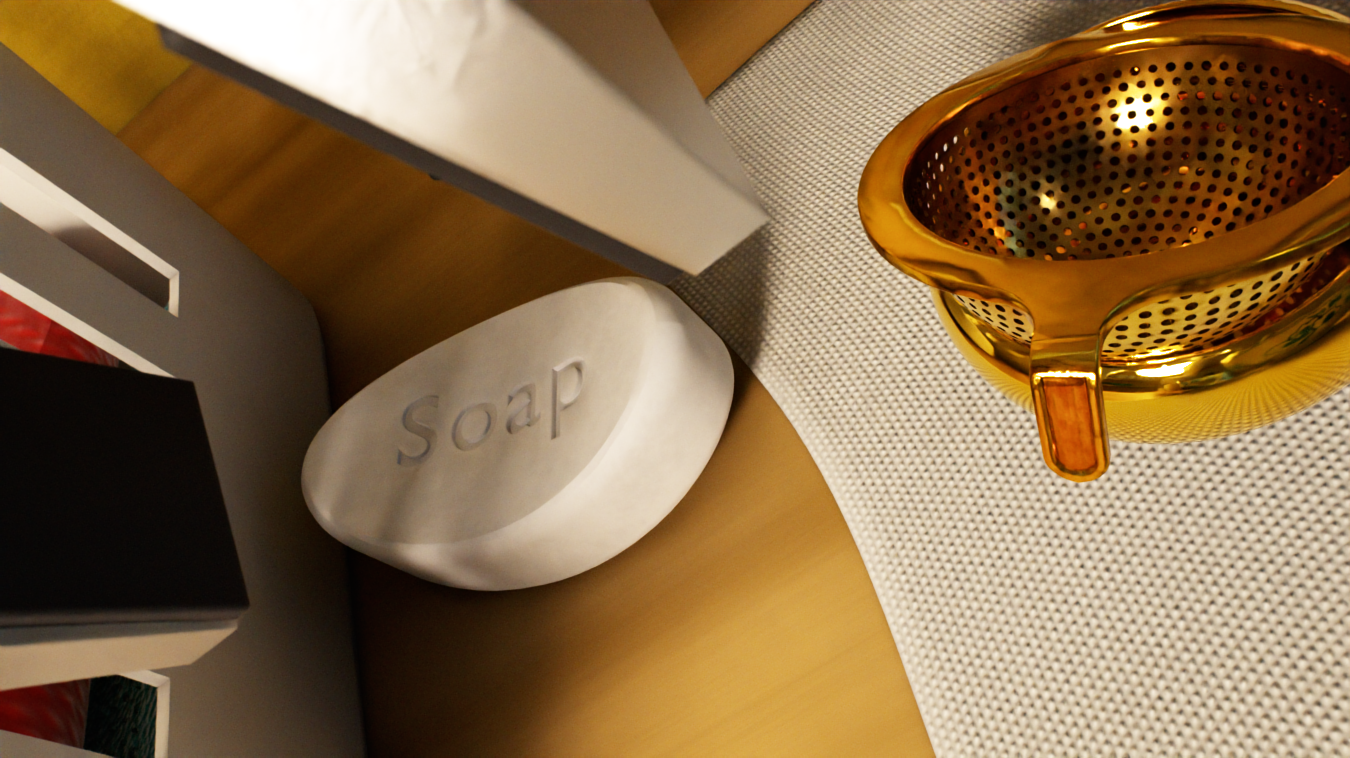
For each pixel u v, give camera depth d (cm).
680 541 19.8
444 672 21.7
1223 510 14.9
